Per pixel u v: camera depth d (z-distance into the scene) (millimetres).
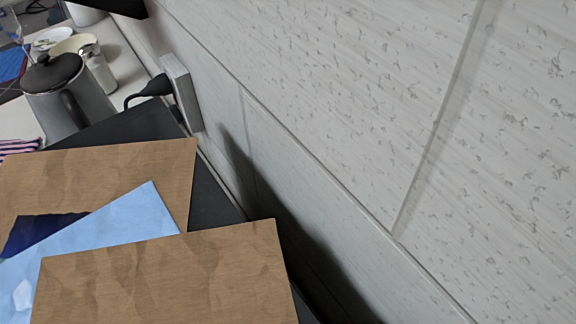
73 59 561
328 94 203
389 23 136
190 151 337
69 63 551
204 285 248
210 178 317
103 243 273
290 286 249
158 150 340
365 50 157
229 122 421
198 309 236
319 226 321
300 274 479
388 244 224
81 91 559
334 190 257
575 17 78
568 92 88
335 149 227
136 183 314
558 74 88
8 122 800
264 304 239
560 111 92
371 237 241
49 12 2541
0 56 1024
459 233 158
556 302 122
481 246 148
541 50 90
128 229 281
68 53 578
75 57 566
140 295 243
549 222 112
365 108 179
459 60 116
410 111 151
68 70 539
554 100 93
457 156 138
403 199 187
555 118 95
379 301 281
